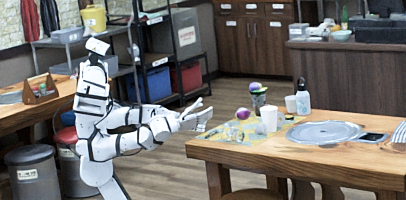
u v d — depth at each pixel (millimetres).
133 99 7252
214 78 8408
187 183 5433
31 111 5075
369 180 3310
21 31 6412
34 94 5250
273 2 7739
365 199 4805
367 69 5688
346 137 3721
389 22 5539
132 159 6086
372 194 4868
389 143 3574
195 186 5359
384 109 5690
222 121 6817
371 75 5681
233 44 8202
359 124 3901
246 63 8162
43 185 5011
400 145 3530
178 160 5935
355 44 5669
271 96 7444
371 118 3975
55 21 6595
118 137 3576
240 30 8093
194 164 5803
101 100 3478
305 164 3501
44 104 5154
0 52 6236
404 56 5475
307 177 3627
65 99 5291
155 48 7518
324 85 5961
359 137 3692
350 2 7745
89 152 3589
